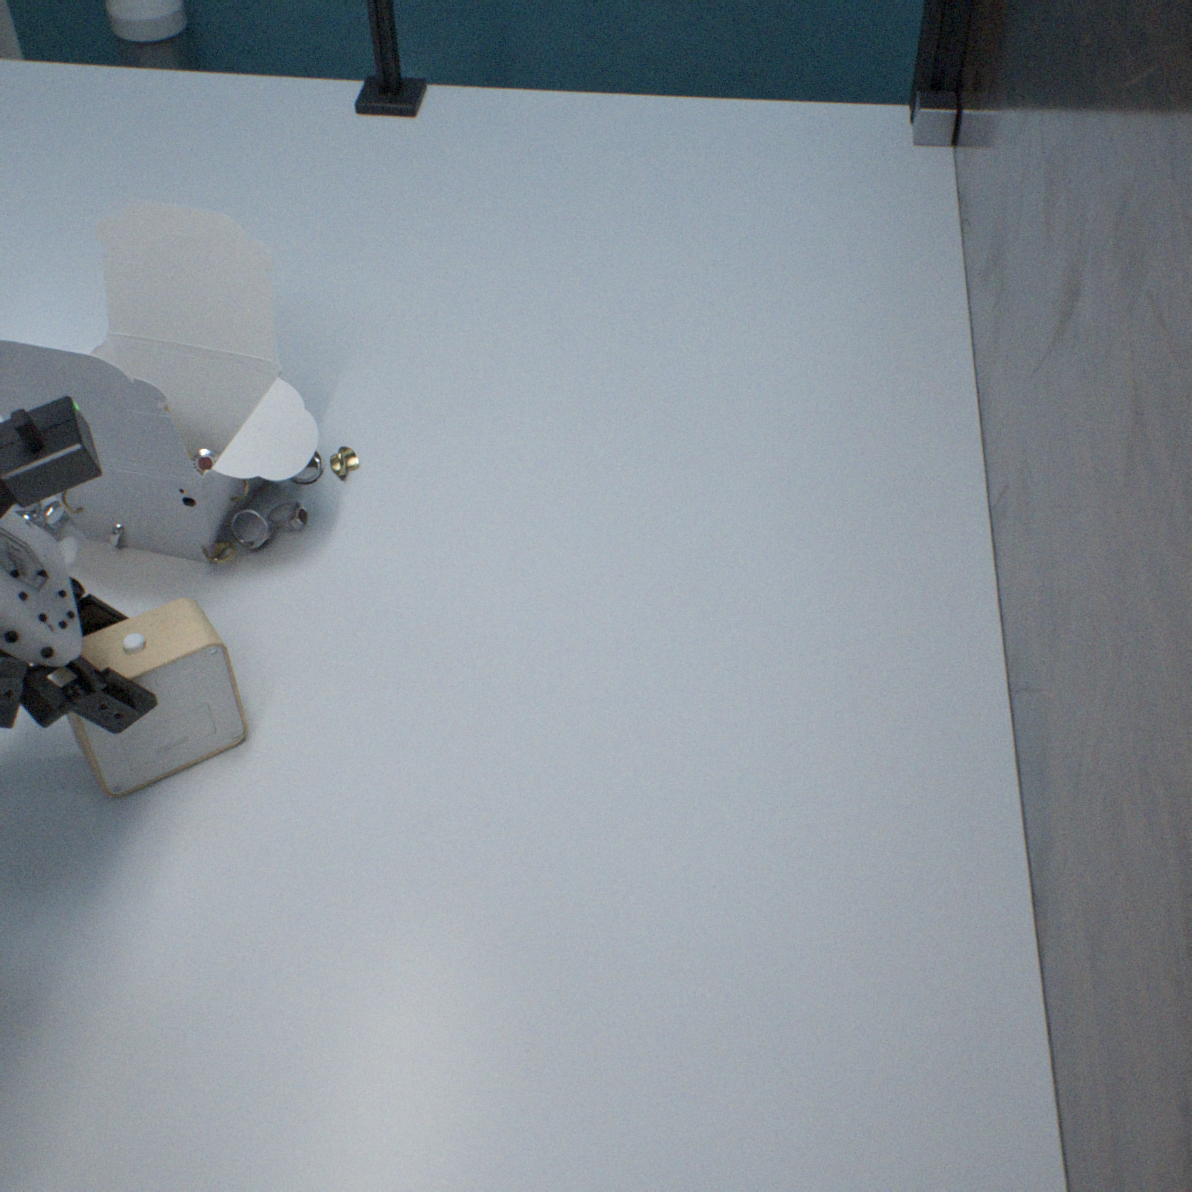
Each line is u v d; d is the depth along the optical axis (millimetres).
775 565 1057
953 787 919
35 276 1311
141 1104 779
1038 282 977
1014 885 870
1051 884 819
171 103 1529
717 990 822
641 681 980
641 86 2297
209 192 1410
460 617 1022
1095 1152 701
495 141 1478
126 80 1562
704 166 1443
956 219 1374
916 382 1204
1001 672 985
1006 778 924
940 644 1003
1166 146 696
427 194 1409
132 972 832
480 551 1068
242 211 1387
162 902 864
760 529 1083
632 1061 794
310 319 1268
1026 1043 801
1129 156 764
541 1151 760
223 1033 806
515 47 2273
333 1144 763
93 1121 773
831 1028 807
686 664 991
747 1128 768
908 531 1081
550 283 1305
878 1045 800
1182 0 692
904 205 1392
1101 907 713
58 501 1049
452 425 1168
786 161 1449
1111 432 755
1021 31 1124
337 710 964
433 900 863
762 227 1367
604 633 1011
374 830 898
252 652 1000
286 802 913
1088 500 793
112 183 1420
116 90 1547
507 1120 771
